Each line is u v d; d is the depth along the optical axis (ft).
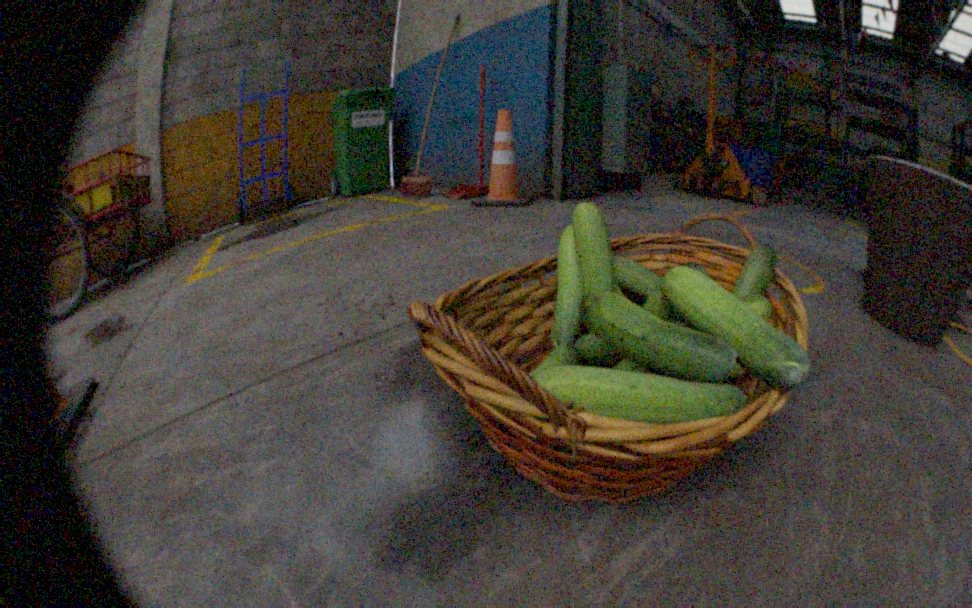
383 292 2.138
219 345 1.373
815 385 1.334
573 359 1.268
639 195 7.075
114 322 1.321
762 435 1.090
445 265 2.632
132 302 1.789
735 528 0.764
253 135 5.815
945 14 6.967
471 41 5.804
